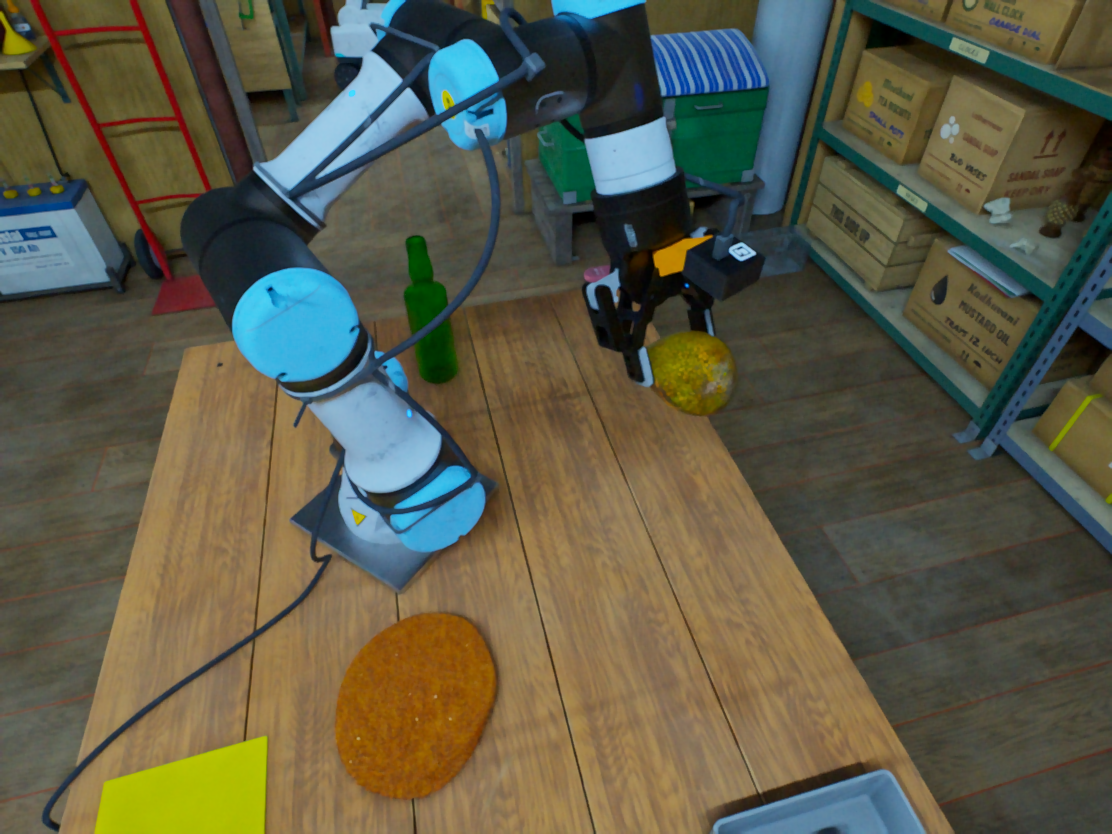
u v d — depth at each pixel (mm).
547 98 427
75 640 1536
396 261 2750
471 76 397
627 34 441
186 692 650
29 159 2413
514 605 716
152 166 2531
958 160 1960
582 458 872
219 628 699
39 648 1522
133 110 2391
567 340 1060
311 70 4603
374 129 483
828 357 2276
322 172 480
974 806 1276
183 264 2742
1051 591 1614
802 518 1778
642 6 445
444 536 615
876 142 2268
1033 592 1612
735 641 685
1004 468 1903
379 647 665
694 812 571
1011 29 1670
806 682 653
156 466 866
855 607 1585
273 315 394
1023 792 1294
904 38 2560
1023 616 1566
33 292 2509
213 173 2603
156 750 611
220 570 751
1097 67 1569
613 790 584
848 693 645
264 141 3687
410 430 550
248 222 449
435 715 616
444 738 601
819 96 2485
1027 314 1822
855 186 2366
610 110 462
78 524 1777
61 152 2423
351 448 532
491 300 2538
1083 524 1684
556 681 672
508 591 729
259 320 391
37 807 1284
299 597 717
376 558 749
